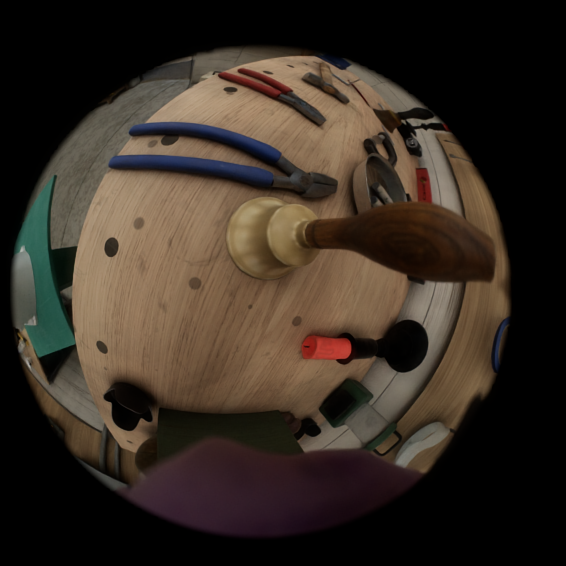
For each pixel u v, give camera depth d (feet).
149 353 0.445
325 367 0.791
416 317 0.877
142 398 0.418
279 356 0.636
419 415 0.437
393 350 0.752
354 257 0.628
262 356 0.605
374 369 1.070
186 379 0.523
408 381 0.727
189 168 0.306
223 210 0.409
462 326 0.402
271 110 0.313
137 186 0.291
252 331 0.555
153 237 0.363
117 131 1.048
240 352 0.565
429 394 0.465
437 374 0.484
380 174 0.511
